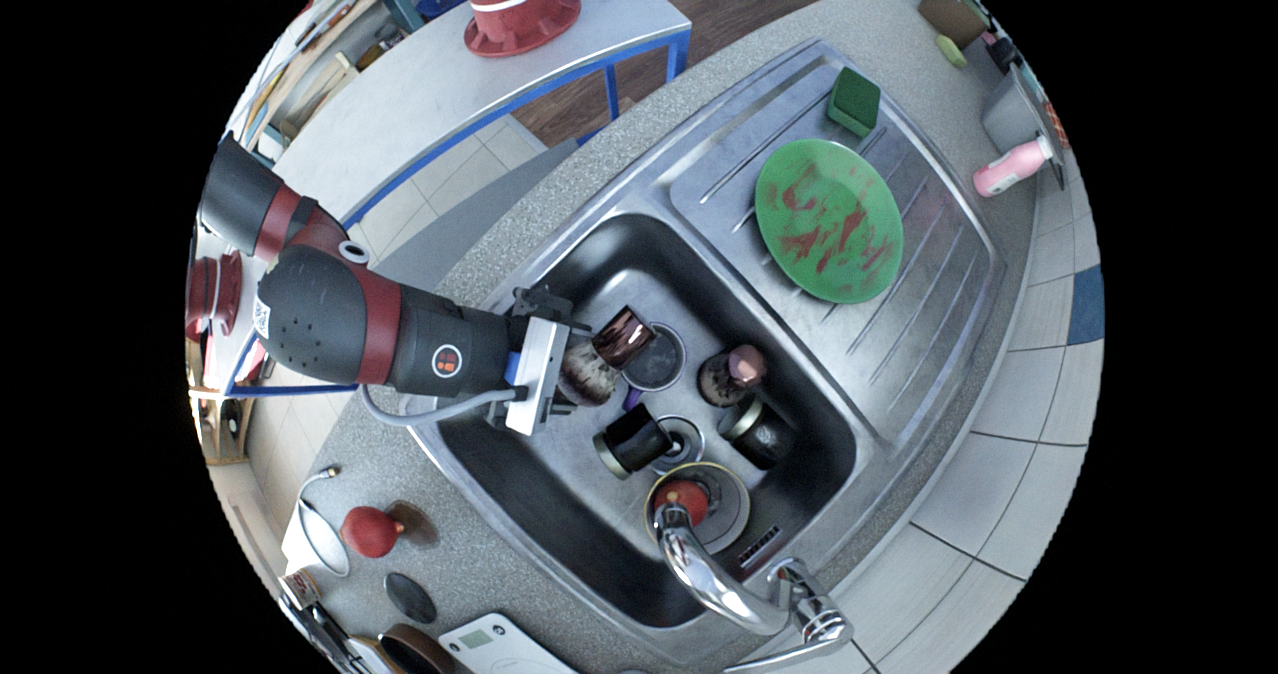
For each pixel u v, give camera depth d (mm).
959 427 367
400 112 448
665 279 534
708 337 535
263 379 1251
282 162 449
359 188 436
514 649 321
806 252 381
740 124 407
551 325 283
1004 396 318
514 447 495
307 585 297
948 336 384
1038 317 310
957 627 132
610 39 457
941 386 371
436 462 361
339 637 309
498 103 452
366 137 445
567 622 346
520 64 453
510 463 454
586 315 539
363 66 908
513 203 1065
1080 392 144
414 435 364
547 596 350
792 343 376
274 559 815
